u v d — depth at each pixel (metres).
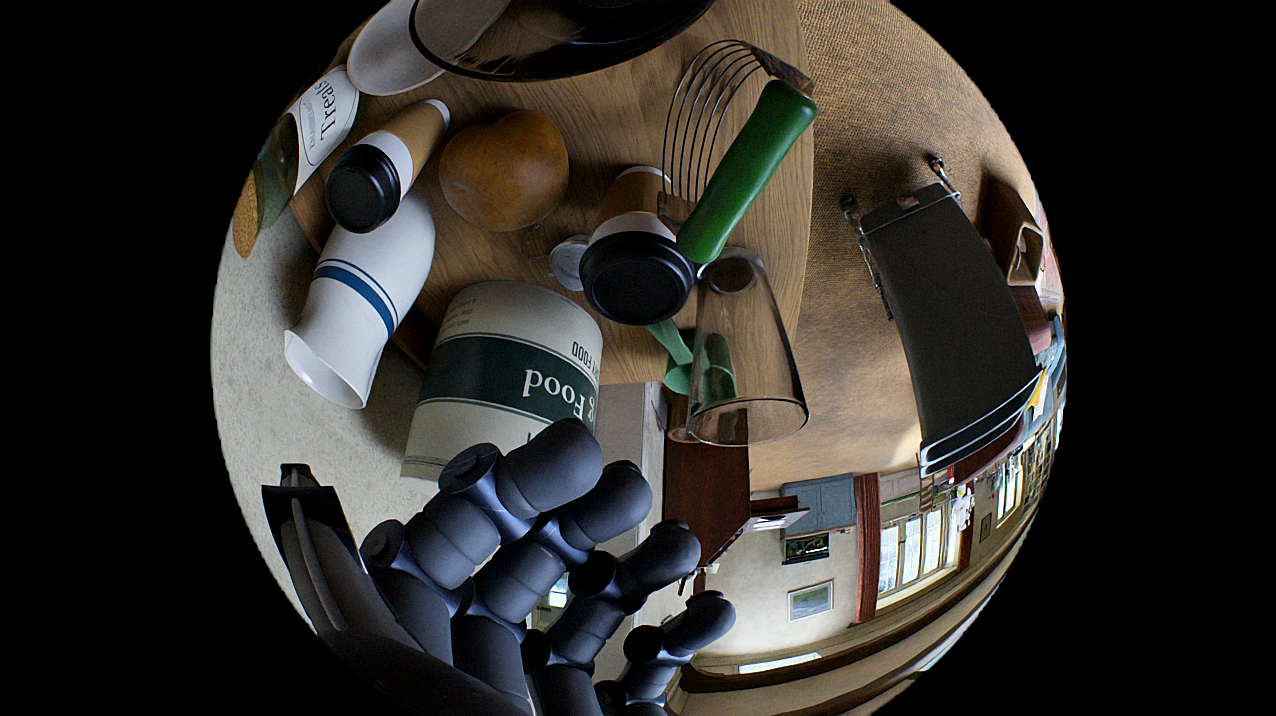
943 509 4.210
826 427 2.788
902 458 3.911
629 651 0.065
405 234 0.228
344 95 0.112
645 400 1.859
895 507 4.669
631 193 0.219
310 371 0.203
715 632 0.060
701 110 0.209
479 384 0.300
